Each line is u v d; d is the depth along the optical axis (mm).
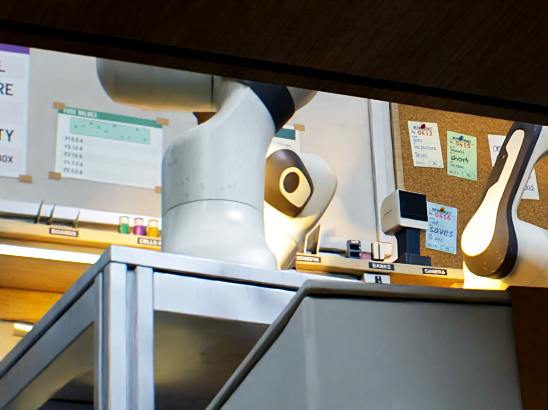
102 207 2653
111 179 2685
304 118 2953
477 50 740
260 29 700
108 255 1189
